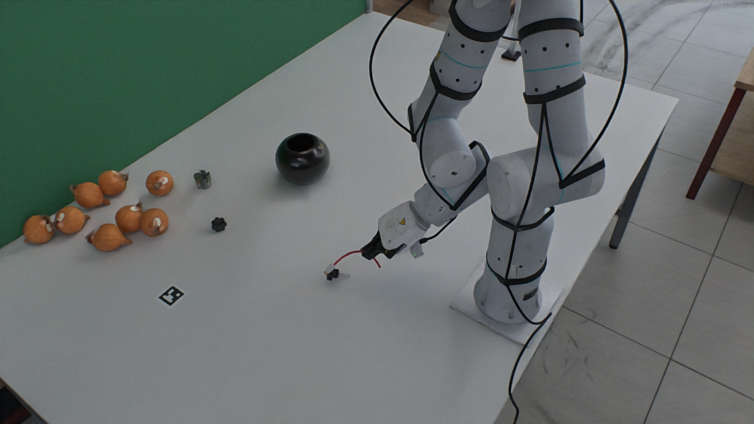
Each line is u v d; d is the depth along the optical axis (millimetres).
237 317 1358
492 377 1225
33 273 1476
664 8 4055
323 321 1342
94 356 1292
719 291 2266
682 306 2221
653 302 2238
